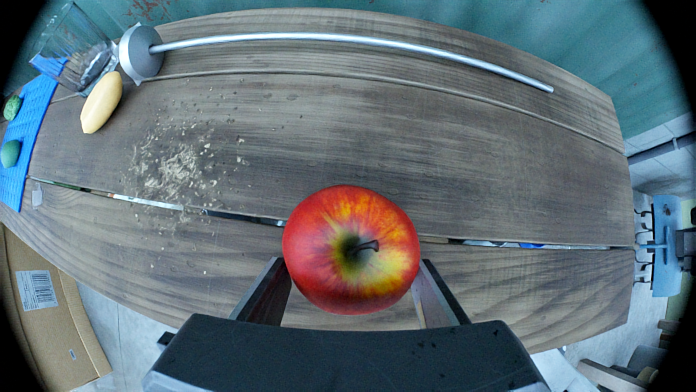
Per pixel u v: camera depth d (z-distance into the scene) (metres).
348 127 0.160
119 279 0.137
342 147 0.157
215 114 0.161
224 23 0.180
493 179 0.156
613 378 0.477
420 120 0.162
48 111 0.167
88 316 0.745
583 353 0.749
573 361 0.745
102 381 0.674
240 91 0.165
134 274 0.138
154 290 0.137
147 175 0.152
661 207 0.590
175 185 0.150
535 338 0.134
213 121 0.160
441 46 0.177
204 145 0.157
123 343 0.738
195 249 0.144
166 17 0.313
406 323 0.138
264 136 0.158
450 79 0.170
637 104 0.287
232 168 0.154
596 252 0.146
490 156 0.159
